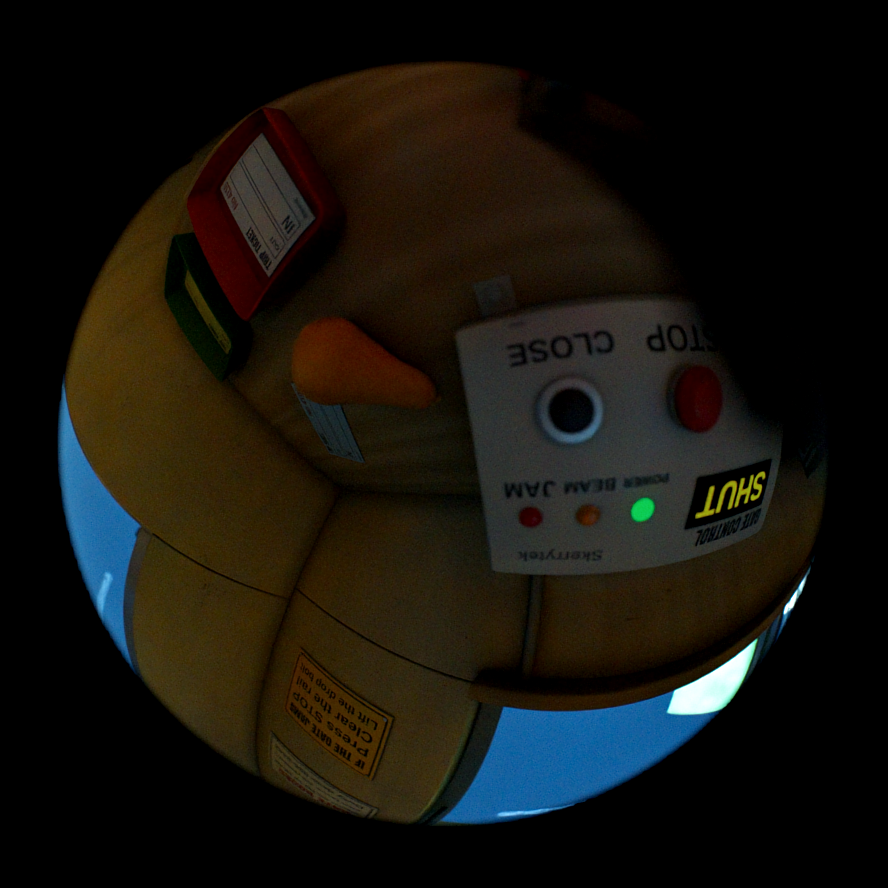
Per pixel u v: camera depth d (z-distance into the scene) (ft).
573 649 0.400
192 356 0.530
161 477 0.386
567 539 0.362
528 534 0.397
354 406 0.703
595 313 0.250
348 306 0.416
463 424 0.652
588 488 0.325
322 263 0.328
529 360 0.320
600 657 0.332
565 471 0.338
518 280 0.310
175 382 0.458
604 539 0.327
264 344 0.541
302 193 0.168
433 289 0.361
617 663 0.282
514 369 0.334
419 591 0.774
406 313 0.414
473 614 0.633
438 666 0.508
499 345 0.333
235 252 0.243
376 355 0.413
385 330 0.456
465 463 0.818
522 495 0.383
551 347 0.297
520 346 0.318
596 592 0.508
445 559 0.848
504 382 0.347
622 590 0.462
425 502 1.130
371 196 0.207
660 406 0.237
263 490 0.941
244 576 0.694
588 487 0.325
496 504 0.411
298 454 1.200
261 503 0.915
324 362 0.343
